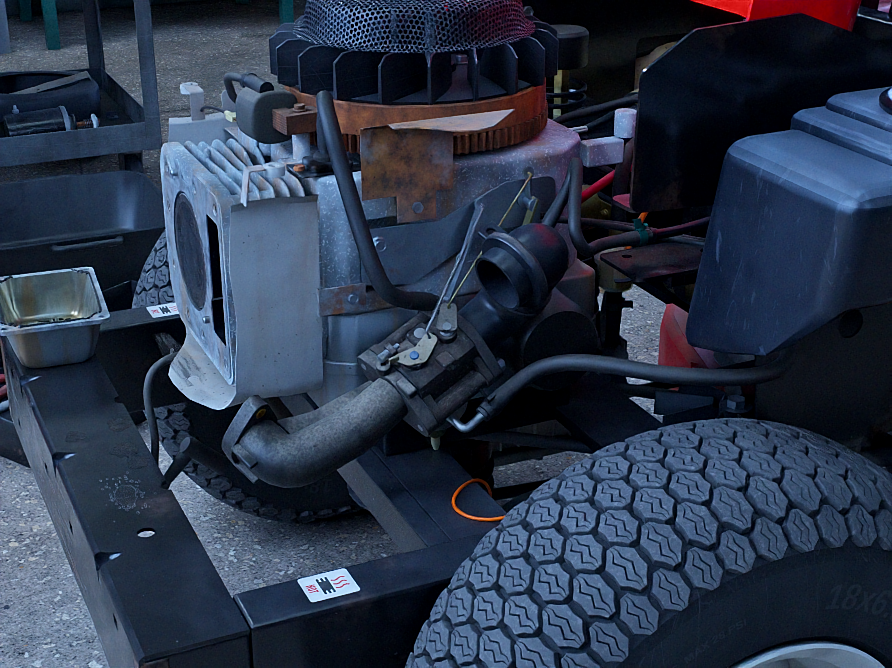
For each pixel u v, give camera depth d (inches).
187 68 155.00
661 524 34.24
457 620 35.79
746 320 37.00
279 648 37.50
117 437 46.77
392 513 43.01
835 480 35.90
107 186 104.28
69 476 44.36
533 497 37.05
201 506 68.22
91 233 104.31
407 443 45.65
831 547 34.93
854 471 36.65
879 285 34.13
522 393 46.83
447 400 41.42
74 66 156.05
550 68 44.81
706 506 34.75
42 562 63.72
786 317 35.41
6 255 89.46
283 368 42.61
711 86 37.94
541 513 36.16
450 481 44.11
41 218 102.83
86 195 103.80
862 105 37.19
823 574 35.02
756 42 38.03
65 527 45.65
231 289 41.46
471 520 41.95
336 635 38.13
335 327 43.37
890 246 33.65
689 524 34.14
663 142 37.95
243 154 44.89
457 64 46.11
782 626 35.17
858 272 33.63
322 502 64.91
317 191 41.68
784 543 34.28
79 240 90.69
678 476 35.45
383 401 40.70
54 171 119.44
